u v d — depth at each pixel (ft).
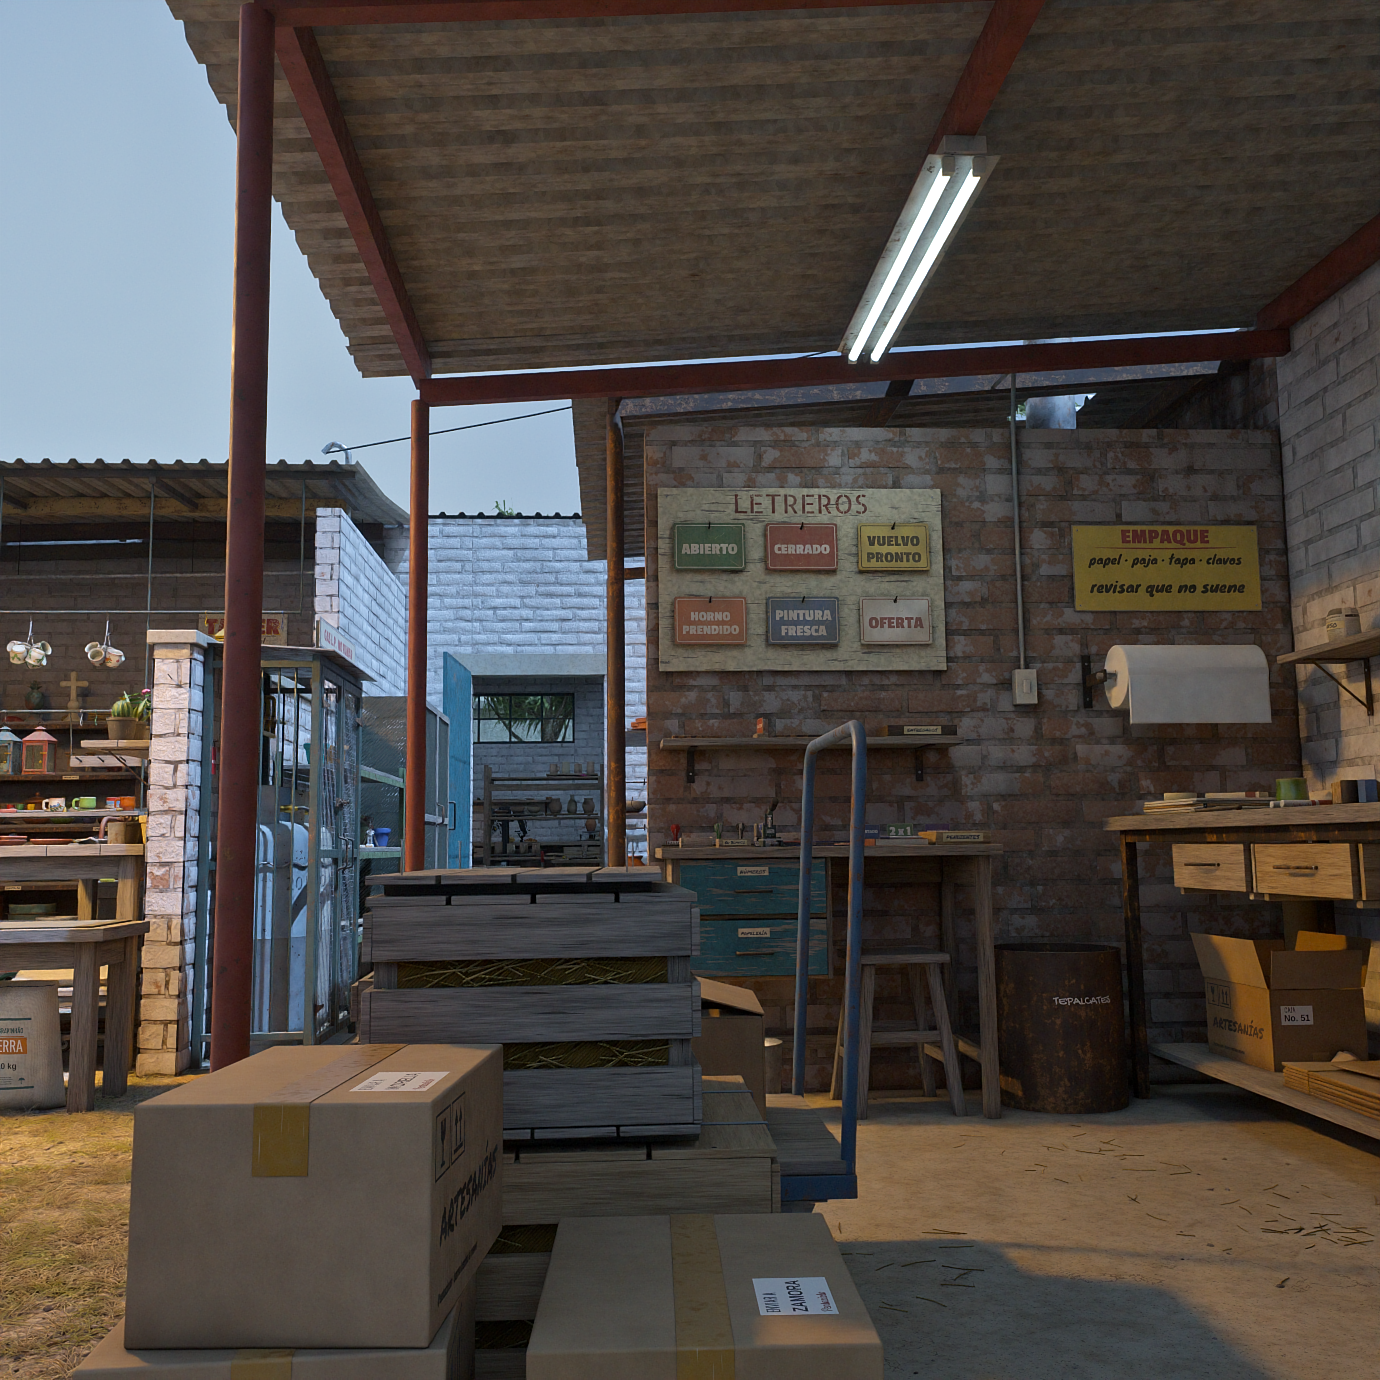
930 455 14.770
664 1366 3.620
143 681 32.213
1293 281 14.376
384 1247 3.673
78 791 31.799
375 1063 4.389
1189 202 12.252
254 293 7.340
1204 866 11.730
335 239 11.594
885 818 14.244
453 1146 3.976
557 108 9.852
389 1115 3.715
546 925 5.153
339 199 10.250
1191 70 10.153
